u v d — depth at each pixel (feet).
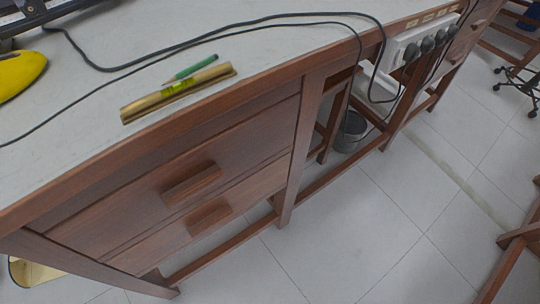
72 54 1.235
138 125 0.920
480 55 6.295
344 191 3.925
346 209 3.759
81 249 1.264
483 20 2.681
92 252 1.348
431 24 1.648
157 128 0.927
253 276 3.252
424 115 4.828
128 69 1.116
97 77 1.097
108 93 1.028
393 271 3.215
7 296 2.941
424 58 2.790
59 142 0.884
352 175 4.079
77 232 1.154
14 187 0.771
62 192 0.831
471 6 2.248
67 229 1.093
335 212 3.738
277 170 2.087
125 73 1.100
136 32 1.312
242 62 1.115
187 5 1.476
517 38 6.339
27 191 0.763
